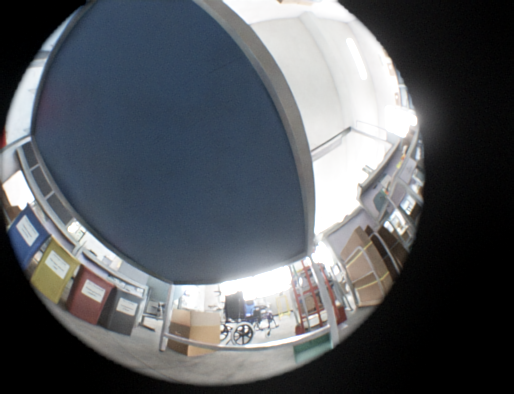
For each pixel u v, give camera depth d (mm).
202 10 130
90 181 382
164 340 350
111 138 300
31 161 411
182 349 306
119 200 416
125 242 588
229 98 255
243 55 200
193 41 185
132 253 661
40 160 309
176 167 341
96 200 433
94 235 573
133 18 117
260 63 180
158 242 536
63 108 225
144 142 308
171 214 429
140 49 184
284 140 293
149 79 230
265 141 298
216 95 252
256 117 272
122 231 527
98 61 175
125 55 185
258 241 502
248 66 214
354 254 465
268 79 199
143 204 415
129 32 146
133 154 325
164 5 108
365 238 377
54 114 225
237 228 454
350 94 1430
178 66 218
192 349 315
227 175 348
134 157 329
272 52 1652
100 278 557
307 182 305
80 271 489
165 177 357
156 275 830
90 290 409
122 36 148
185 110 270
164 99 257
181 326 552
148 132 295
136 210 434
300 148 261
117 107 258
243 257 581
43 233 291
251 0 569
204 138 302
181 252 568
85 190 411
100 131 287
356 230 485
